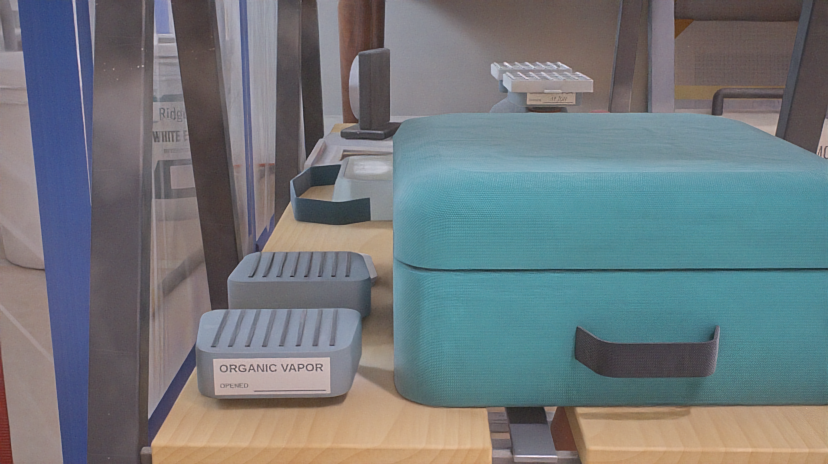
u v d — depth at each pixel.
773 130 1.920
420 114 2.723
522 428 0.594
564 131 0.725
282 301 0.707
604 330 0.577
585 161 0.615
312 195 1.132
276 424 0.569
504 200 0.561
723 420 0.576
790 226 0.563
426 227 0.562
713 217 0.561
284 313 0.636
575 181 0.573
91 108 0.924
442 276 0.567
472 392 0.586
